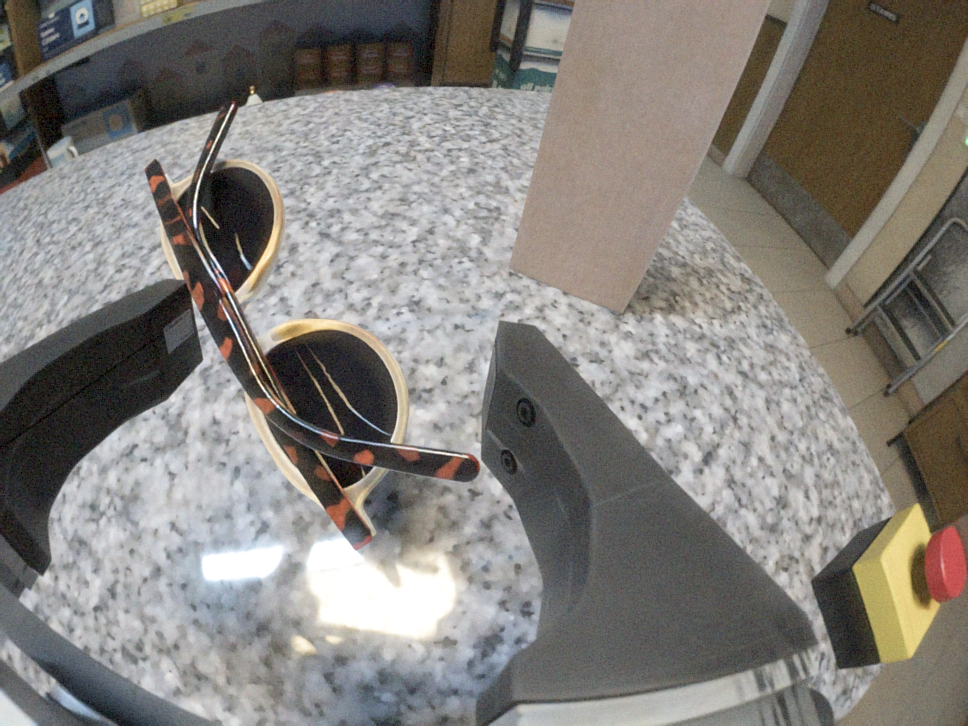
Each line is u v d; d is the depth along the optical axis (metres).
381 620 0.136
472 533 0.164
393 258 0.254
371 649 0.128
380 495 0.168
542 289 0.257
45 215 0.244
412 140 0.358
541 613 0.059
